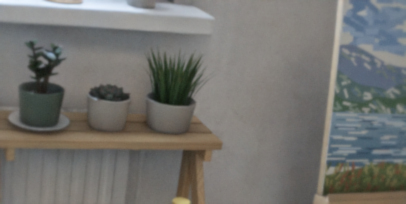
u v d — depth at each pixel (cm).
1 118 139.8
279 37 178.7
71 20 143.1
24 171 151.9
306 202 199.2
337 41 128.7
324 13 181.1
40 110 134.3
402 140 137.4
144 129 146.4
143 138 141.1
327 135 131.2
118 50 164.7
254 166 188.8
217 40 172.8
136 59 167.0
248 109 182.4
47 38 157.7
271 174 191.7
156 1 154.3
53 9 141.0
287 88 184.5
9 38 154.6
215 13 170.3
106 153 158.0
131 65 167.1
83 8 143.4
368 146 134.5
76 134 137.5
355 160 133.9
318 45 183.6
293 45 180.9
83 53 161.9
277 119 186.5
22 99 134.6
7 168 150.2
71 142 134.2
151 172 178.4
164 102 144.8
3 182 151.1
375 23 130.4
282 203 196.3
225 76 176.9
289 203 197.2
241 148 185.5
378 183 137.0
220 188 187.3
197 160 155.3
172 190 182.3
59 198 157.5
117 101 139.8
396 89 134.8
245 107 181.9
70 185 157.2
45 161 153.4
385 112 134.7
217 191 187.3
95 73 164.5
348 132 132.2
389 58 132.9
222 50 174.2
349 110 131.4
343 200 130.6
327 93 189.5
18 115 139.8
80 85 164.2
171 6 160.5
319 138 193.5
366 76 131.6
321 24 181.8
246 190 190.5
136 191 168.2
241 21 173.4
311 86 186.9
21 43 155.9
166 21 150.5
